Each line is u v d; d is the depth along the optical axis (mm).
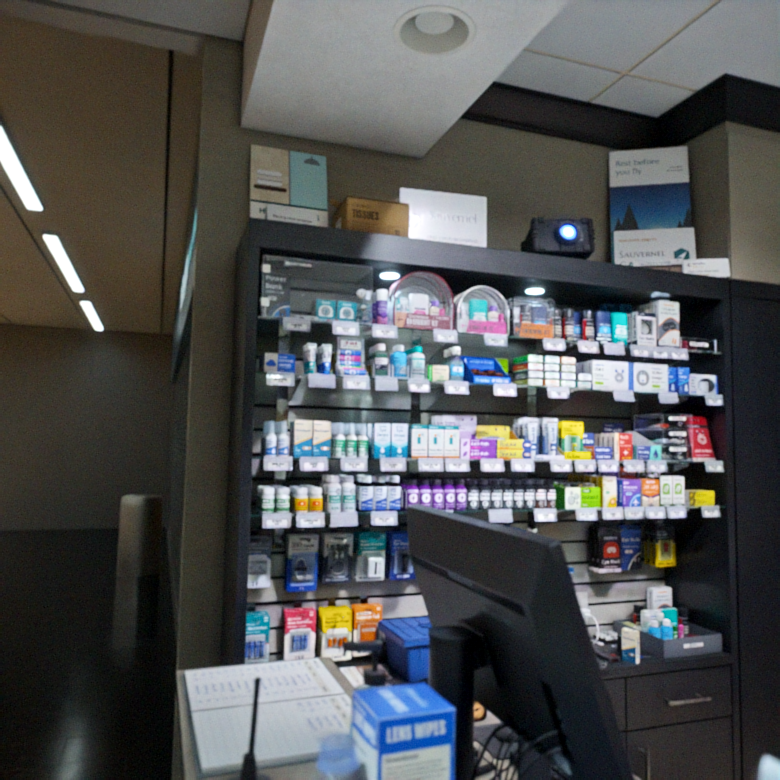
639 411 2531
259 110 2040
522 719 1069
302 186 2177
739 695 2249
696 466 2423
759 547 2316
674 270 2393
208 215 2098
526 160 2506
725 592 2276
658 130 2641
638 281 2224
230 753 996
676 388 2294
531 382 2092
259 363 1900
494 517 2327
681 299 2353
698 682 2190
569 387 2140
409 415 2248
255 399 2081
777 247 2439
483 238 2213
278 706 1176
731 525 2281
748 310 2378
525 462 2384
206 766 955
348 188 2261
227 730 1075
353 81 1866
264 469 2074
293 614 2020
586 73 2315
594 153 2614
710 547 2346
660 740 2125
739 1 1928
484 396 2348
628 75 2328
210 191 2105
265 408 2089
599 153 2622
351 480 1882
